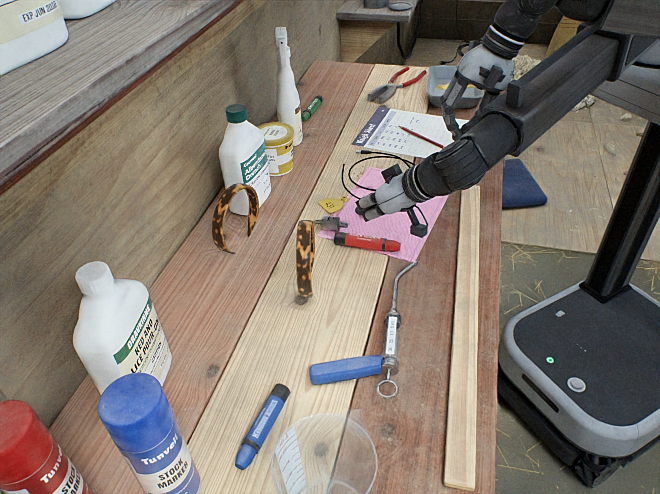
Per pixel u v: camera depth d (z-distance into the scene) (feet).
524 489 5.017
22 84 1.308
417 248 3.245
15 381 2.206
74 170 2.375
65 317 2.450
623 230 5.110
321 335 2.763
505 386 5.474
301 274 2.697
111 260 2.729
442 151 2.516
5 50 1.334
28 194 2.138
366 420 2.379
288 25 4.787
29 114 1.178
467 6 13.450
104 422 1.696
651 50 3.547
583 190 8.609
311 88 5.098
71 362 2.535
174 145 3.173
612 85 3.723
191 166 3.409
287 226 3.475
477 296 2.885
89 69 1.367
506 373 5.389
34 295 2.245
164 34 1.578
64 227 2.363
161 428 1.785
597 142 9.747
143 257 3.013
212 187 3.745
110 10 1.753
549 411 4.958
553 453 5.277
